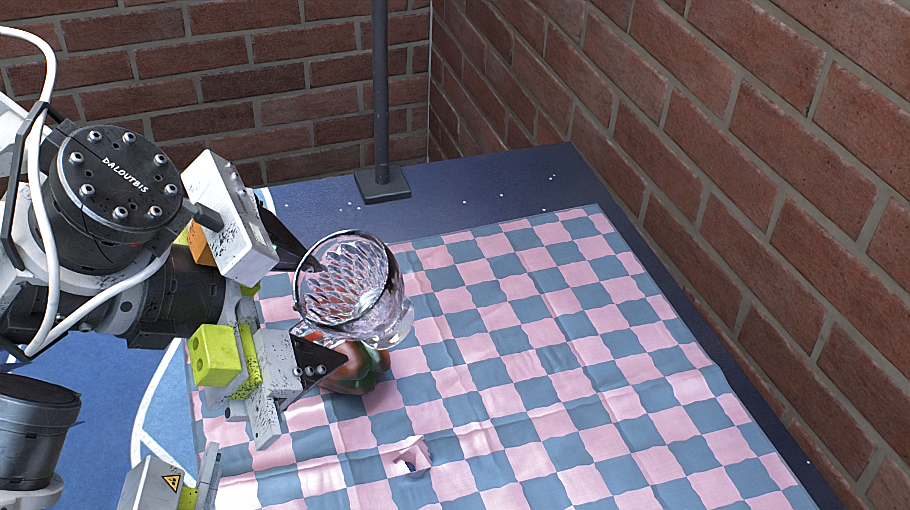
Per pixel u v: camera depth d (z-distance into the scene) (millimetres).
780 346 969
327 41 1839
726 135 991
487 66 1632
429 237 1059
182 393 864
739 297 1027
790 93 874
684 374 901
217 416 843
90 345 907
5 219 421
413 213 1094
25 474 482
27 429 478
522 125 1538
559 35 1330
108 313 508
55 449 496
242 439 824
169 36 1717
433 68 1941
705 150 1031
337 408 855
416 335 934
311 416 847
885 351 823
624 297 991
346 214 1088
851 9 779
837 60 810
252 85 1841
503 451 825
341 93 1928
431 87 1978
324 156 2013
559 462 818
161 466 510
